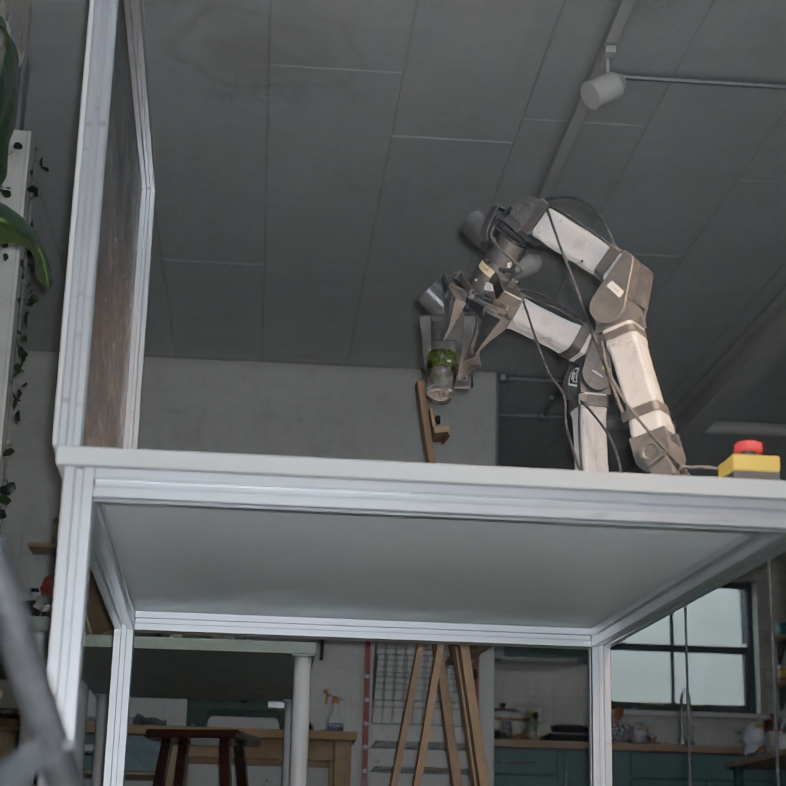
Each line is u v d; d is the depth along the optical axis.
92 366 2.585
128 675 3.275
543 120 5.285
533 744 8.917
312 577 2.897
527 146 5.476
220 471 2.141
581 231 2.770
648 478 2.200
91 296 2.186
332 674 7.465
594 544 2.552
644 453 2.587
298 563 2.768
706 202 5.894
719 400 7.747
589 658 3.414
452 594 3.038
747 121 5.258
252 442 7.738
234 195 5.929
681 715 9.571
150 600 3.188
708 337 7.357
